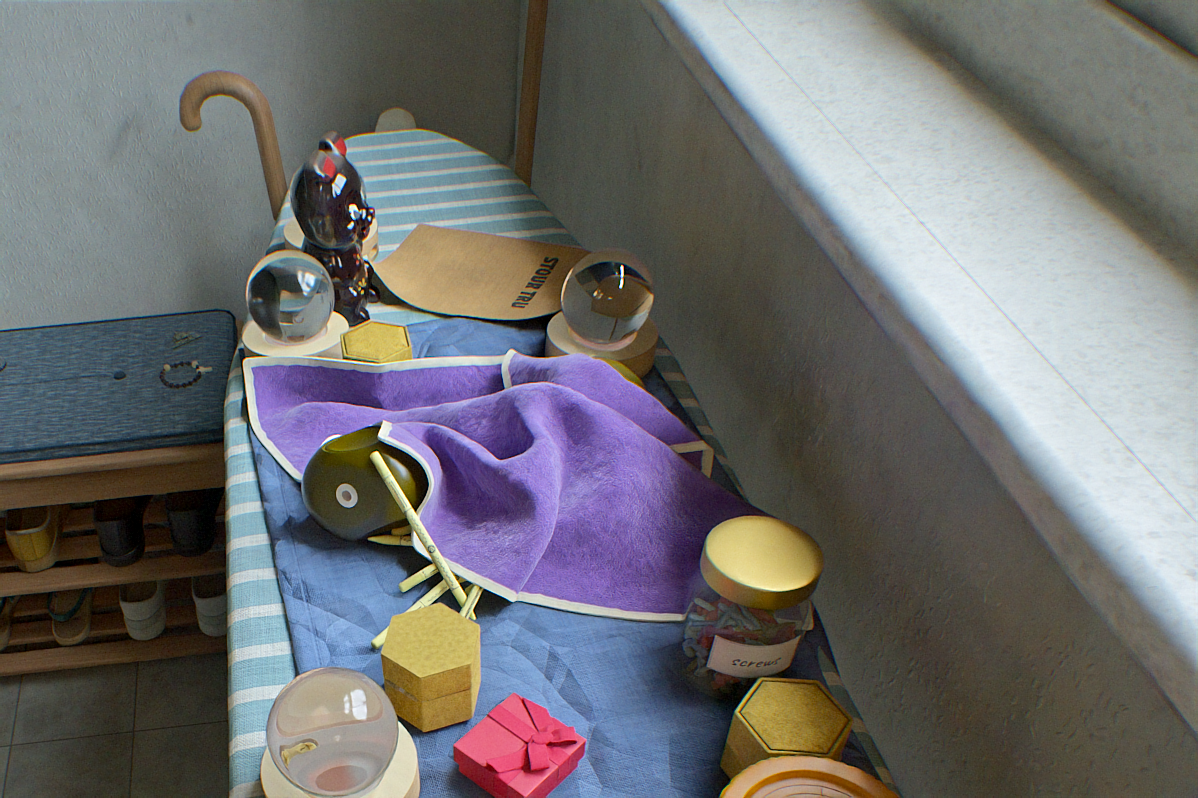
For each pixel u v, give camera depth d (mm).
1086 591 453
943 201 628
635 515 708
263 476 821
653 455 719
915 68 749
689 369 1009
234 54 1553
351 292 935
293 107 1611
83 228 1711
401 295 969
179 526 1718
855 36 791
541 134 1497
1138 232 593
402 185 1131
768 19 822
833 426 741
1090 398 502
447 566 705
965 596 609
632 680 670
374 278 1011
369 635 707
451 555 723
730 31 811
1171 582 424
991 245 593
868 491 703
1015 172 645
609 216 1214
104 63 1546
